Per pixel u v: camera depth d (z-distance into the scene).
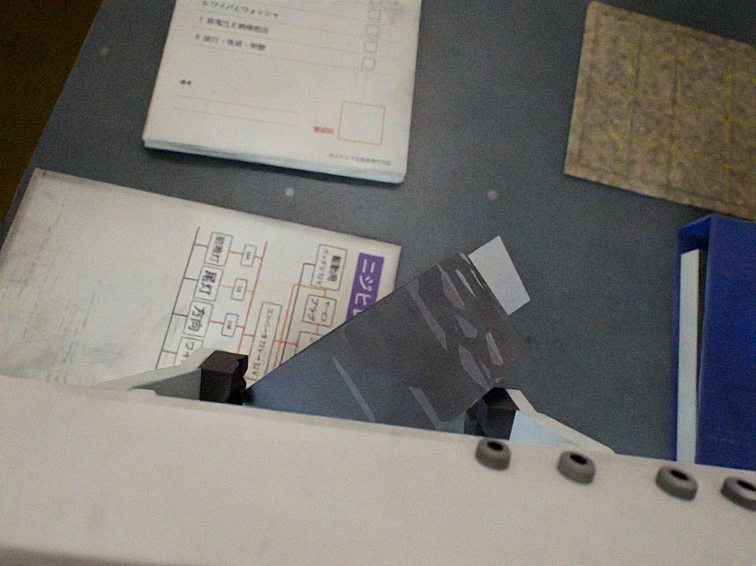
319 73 0.366
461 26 0.408
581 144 0.389
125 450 0.065
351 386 0.108
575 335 0.353
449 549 0.056
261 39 0.368
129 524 0.052
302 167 0.354
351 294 0.341
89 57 0.363
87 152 0.345
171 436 0.070
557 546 0.059
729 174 0.398
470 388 0.110
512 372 0.341
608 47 0.415
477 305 0.123
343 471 0.068
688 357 0.346
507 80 0.400
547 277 0.362
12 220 0.328
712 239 0.342
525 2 0.422
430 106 0.386
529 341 0.348
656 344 0.359
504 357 0.119
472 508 0.064
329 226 0.352
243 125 0.349
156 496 0.057
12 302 0.314
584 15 0.426
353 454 0.072
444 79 0.394
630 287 0.368
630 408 0.345
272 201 0.352
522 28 0.415
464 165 0.377
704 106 0.412
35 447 0.063
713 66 0.423
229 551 0.051
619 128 0.396
